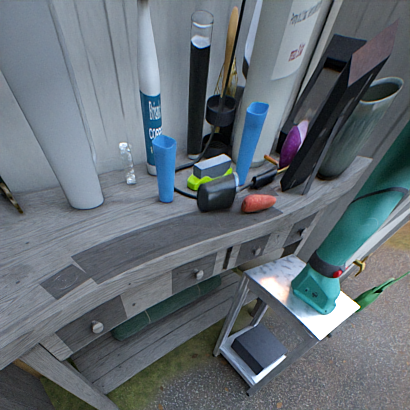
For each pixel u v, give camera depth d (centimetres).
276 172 55.6
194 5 54.8
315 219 67.8
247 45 56.8
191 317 112.2
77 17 45.8
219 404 117.2
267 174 54.1
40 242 41.2
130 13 49.2
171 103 58.7
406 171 37.3
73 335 43.1
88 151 40.8
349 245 42.6
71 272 36.7
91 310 40.8
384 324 150.5
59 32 38.1
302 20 48.5
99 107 50.9
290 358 71.5
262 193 54.8
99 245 40.5
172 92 57.8
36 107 35.7
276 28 48.8
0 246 40.2
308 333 57.1
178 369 124.3
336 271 48.7
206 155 62.0
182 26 54.6
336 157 54.6
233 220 47.0
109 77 50.2
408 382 129.0
